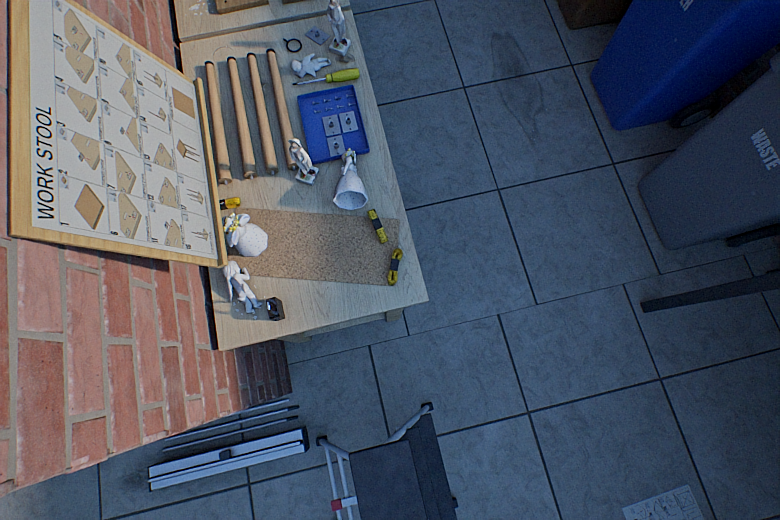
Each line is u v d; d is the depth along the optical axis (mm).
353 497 1270
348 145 1086
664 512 1534
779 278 1125
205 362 916
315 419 1627
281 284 993
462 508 1543
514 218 1843
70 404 510
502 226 1832
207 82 1117
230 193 1055
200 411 840
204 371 901
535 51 2074
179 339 827
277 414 1633
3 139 499
